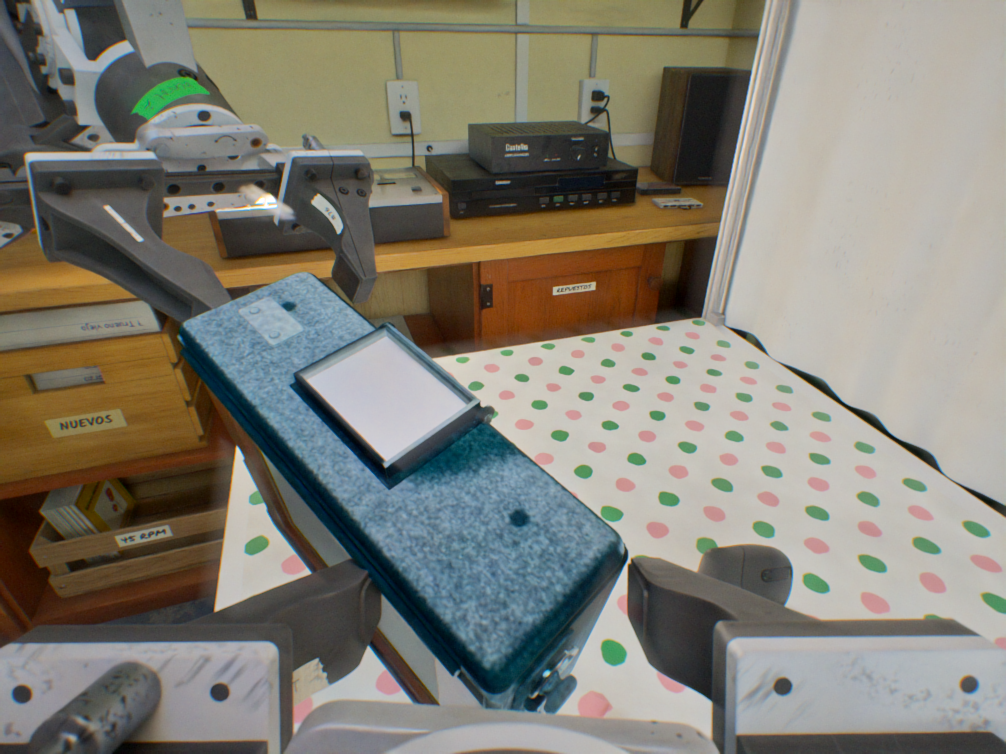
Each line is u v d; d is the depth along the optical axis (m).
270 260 0.956
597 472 0.632
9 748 0.081
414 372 0.185
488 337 1.164
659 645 0.137
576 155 1.175
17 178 0.215
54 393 0.988
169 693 0.083
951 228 0.609
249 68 1.258
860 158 0.685
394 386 0.180
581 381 0.798
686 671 0.132
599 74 1.518
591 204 1.250
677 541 0.547
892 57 0.628
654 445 0.675
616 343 0.886
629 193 1.267
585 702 0.414
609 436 0.689
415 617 0.140
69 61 0.252
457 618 0.135
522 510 0.157
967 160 0.580
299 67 1.288
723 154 1.420
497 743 0.058
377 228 1.004
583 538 0.152
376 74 1.345
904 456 0.665
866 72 0.655
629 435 0.691
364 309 1.625
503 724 0.060
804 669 0.085
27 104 0.287
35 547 1.137
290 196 0.283
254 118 1.309
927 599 0.494
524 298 1.154
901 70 0.624
